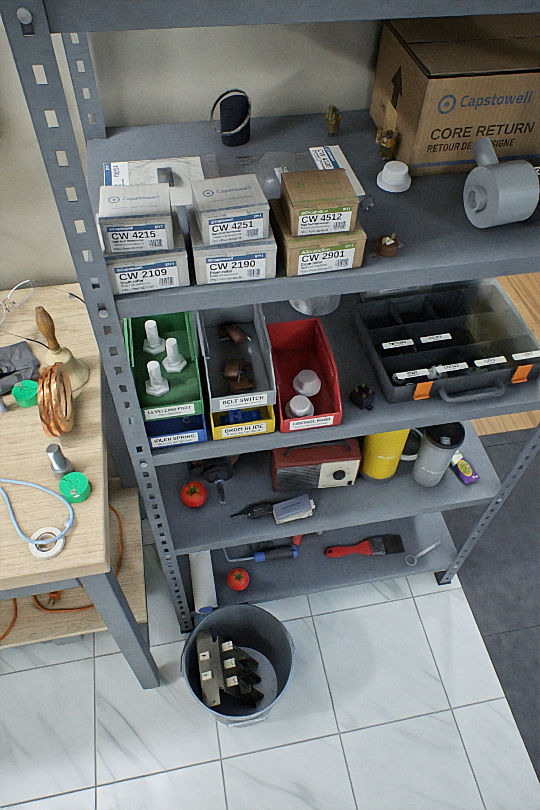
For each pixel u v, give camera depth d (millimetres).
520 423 2165
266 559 1645
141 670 1434
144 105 975
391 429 1066
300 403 1024
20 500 898
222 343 1037
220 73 959
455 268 788
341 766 1487
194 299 743
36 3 471
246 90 988
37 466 936
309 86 1002
